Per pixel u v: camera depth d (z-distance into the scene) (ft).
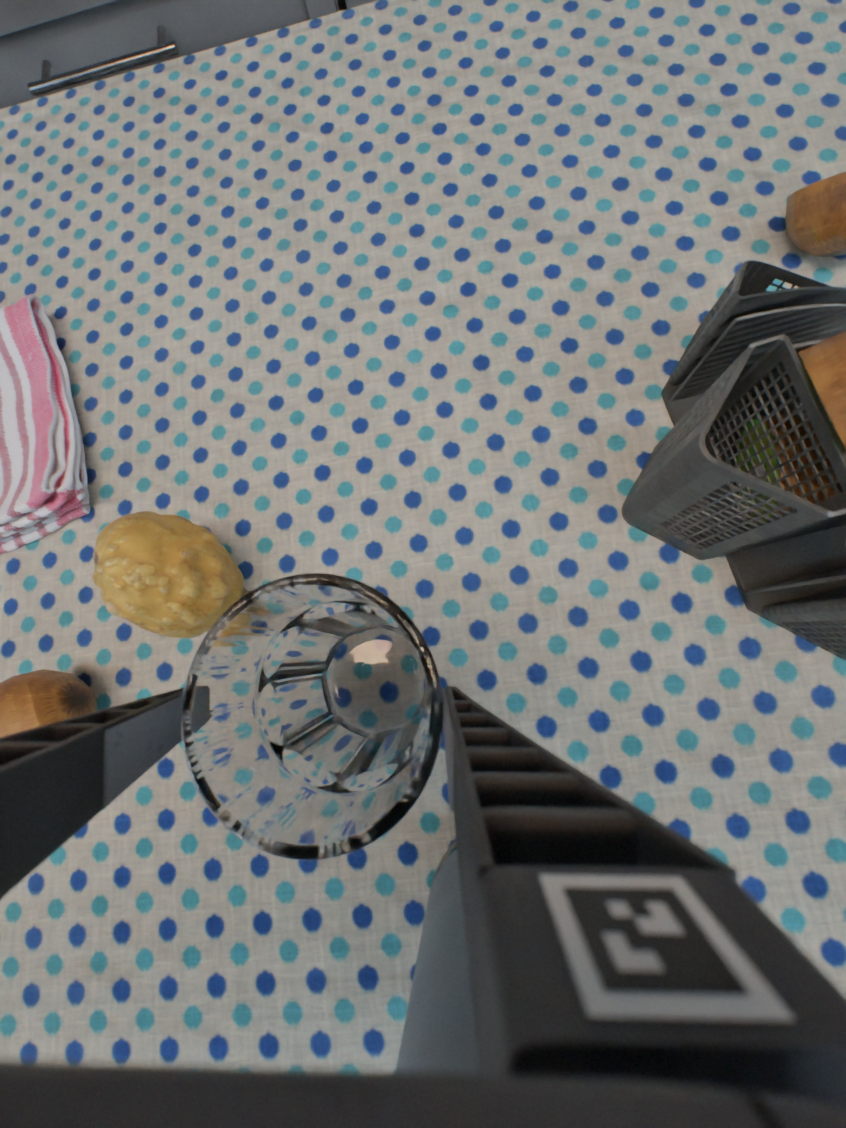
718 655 0.766
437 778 0.788
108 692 0.900
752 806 0.718
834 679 0.736
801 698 0.737
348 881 0.775
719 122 0.964
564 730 0.776
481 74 1.076
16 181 1.218
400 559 0.873
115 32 1.864
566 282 0.939
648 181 0.960
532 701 0.791
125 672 0.904
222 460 0.967
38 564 0.979
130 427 1.015
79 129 1.225
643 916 0.168
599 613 0.805
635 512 0.773
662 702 0.764
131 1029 0.776
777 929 0.165
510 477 0.875
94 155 1.198
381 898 0.763
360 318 0.989
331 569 0.887
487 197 1.006
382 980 0.740
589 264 0.940
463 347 0.942
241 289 1.048
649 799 0.739
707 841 0.717
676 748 0.748
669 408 0.848
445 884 0.624
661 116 0.986
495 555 0.850
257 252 1.062
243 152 1.129
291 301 1.023
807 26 0.981
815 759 0.718
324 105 1.123
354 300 1.001
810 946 0.673
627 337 0.898
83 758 0.368
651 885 0.185
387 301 0.989
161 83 1.216
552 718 0.782
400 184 1.045
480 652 0.819
